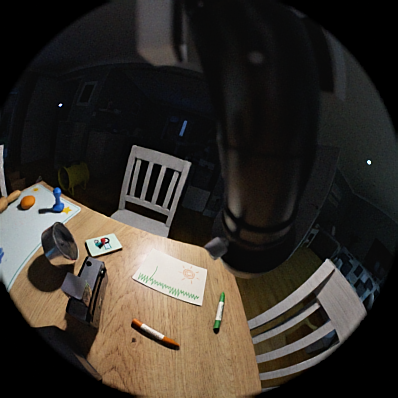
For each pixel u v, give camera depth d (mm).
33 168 1155
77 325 59
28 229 117
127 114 2854
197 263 306
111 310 122
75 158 1727
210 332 138
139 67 1383
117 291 162
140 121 3849
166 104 4054
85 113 1578
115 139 2178
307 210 1557
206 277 269
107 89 1610
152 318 141
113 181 2217
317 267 1535
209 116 4235
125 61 1276
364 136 509
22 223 108
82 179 1421
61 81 1082
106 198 1636
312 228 2104
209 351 98
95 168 2015
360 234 1610
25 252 75
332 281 117
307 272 1374
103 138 1839
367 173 942
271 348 340
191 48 973
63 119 2221
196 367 63
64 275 121
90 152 1903
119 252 246
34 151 1251
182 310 174
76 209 286
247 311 753
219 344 113
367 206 1521
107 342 63
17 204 119
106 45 702
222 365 67
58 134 1393
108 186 1969
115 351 54
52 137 1889
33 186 223
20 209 123
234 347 105
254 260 58
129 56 1180
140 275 216
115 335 83
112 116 2269
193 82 2040
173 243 348
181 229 1678
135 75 1988
